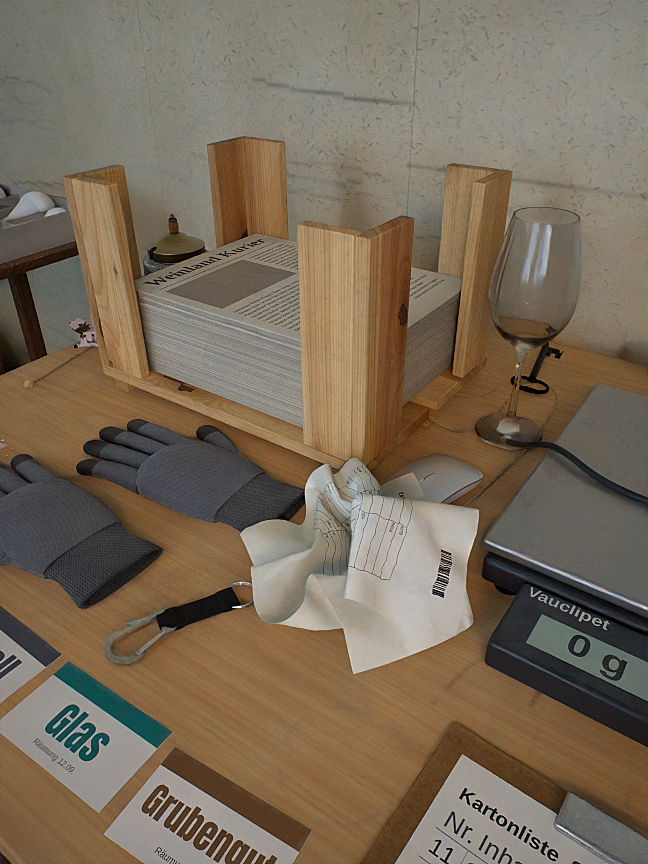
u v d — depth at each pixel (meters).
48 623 0.502
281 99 1.036
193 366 0.735
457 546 0.501
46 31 1.262
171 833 0.375
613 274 0.868
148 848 0.369
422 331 0.694
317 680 0.459
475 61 0.848
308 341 0.588
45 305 1.704
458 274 0.770
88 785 0.398
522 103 0.839
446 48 0.861
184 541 0.576
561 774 0.403
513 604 0.479
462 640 0.487
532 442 0.634
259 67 1.033
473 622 0.501
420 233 1.002
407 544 0.485
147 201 1.313
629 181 0.809
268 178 0.864
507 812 0.381
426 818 0.379
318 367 0.595
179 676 0.462
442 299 0.706
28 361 1.891
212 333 0.692
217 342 0.693
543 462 0.596
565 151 0.835
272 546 0.548
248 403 0.709
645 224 0.820
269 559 0.544
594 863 0.359
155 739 0.423
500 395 0.783
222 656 0.476
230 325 0.670
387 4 0.879
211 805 0.388
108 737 0.424
